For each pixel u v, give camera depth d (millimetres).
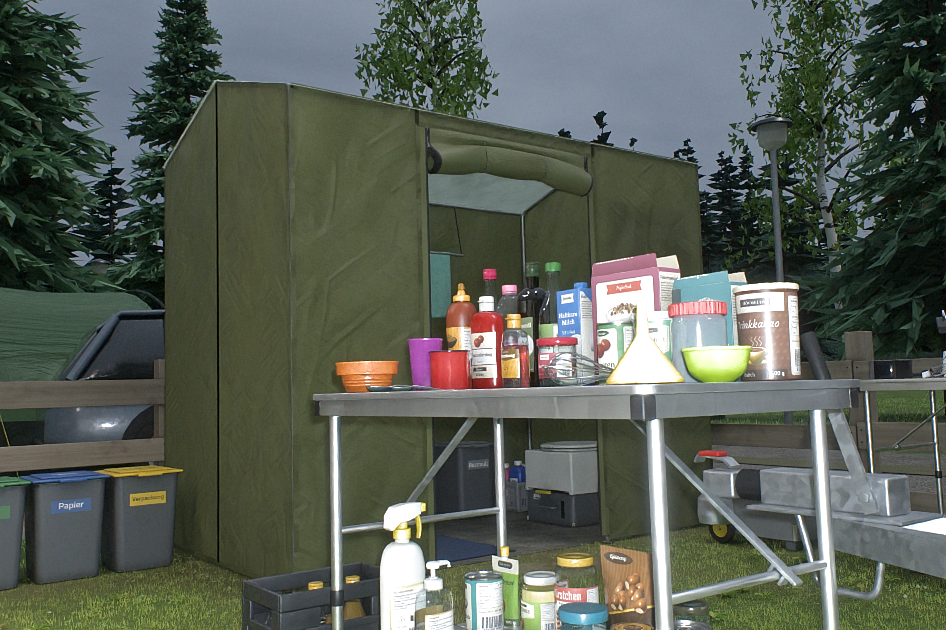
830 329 16466
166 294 4412
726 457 2005
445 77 18566
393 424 3482
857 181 16759
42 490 3568
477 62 18157
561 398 1180
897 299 16127
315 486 3252
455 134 3753
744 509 3961
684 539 4090
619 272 1646
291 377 3236
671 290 1592
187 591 3338
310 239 3327
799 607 2854
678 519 4384
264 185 3483
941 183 15859
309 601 1818
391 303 3524
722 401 1150
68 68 16841
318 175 3367
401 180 3587
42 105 16159
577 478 4600
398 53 17394
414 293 3578
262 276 3512
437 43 18556
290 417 3220
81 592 3388
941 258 16582
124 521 3743
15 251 14937
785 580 1230
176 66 25377
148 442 4452
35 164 15156
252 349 3567
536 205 5761
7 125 16317
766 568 3460
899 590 3059
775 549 3842
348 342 3411
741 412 1172
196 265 4137
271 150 3412
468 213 5606
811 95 24383
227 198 3802
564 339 1633
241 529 3567
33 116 15609
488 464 5051
